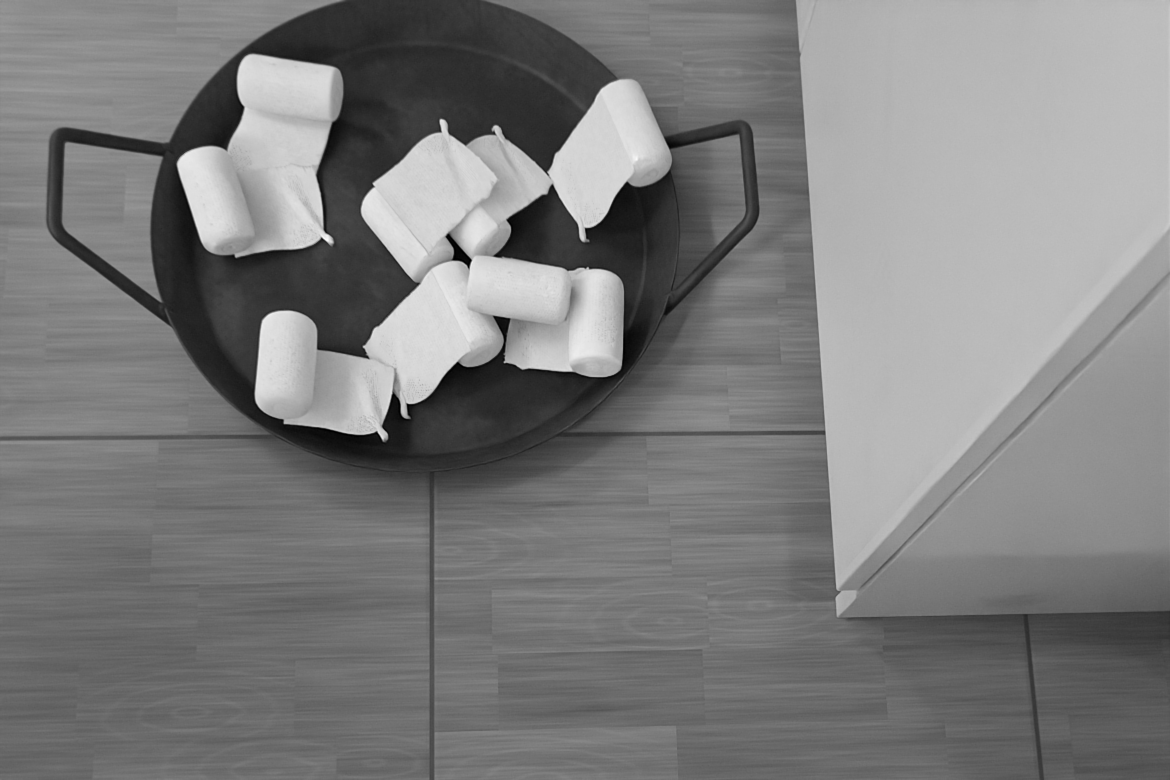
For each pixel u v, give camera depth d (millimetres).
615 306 979
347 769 943
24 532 961
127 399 989
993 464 652
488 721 959
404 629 969
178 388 995
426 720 955
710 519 1007
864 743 978
